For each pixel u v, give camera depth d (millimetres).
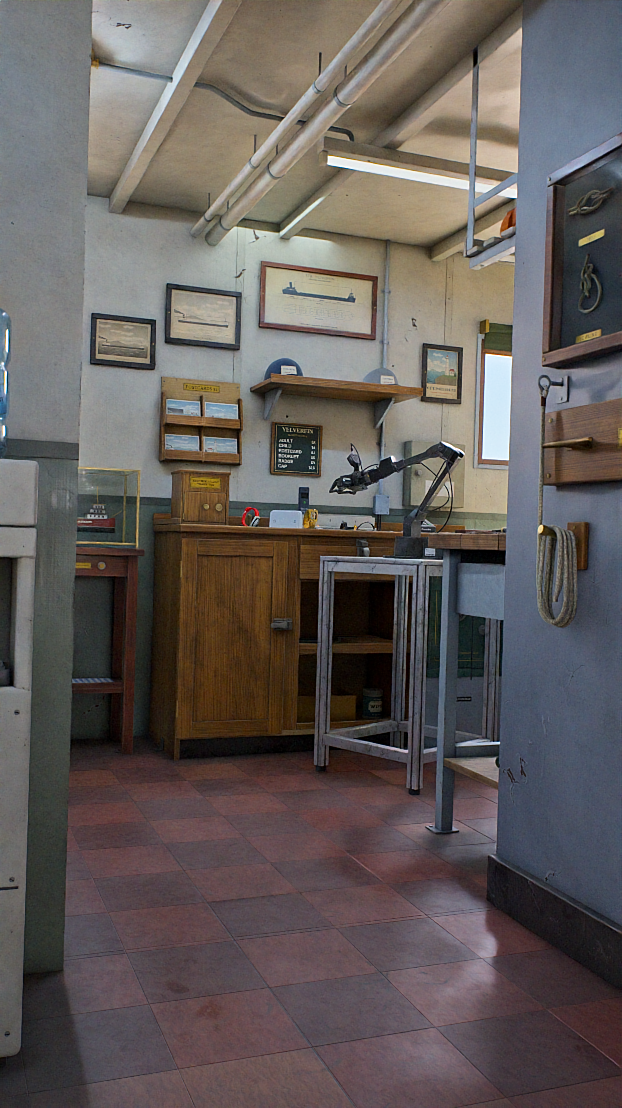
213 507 3958
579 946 1995
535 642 2216
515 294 2334
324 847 2710
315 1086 1511
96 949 1990
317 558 3893
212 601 3750
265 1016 1730
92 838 2726
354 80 2720
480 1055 1619
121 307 4100
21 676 1526
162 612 3979
